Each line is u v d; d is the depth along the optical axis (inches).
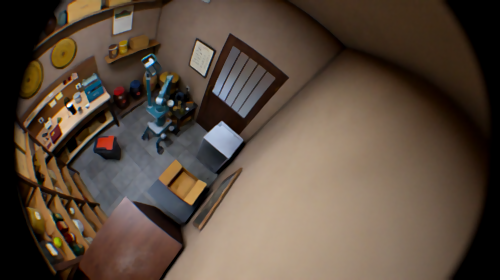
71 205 21.62
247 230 12.97
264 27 47.15
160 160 86.25
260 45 53.68
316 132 16.64
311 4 17.40
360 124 9.79
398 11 2.22
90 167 52.63
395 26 3.60
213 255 13.67
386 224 3.57
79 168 46.03
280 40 48.70
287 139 25.09
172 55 77.07
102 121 61.17
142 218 23.23
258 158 33.70
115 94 65.16
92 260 9.26
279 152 23.65
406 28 2.73
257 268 7.51
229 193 31.89
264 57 56.92
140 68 80.57
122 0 21.78
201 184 57.02
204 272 11.51
